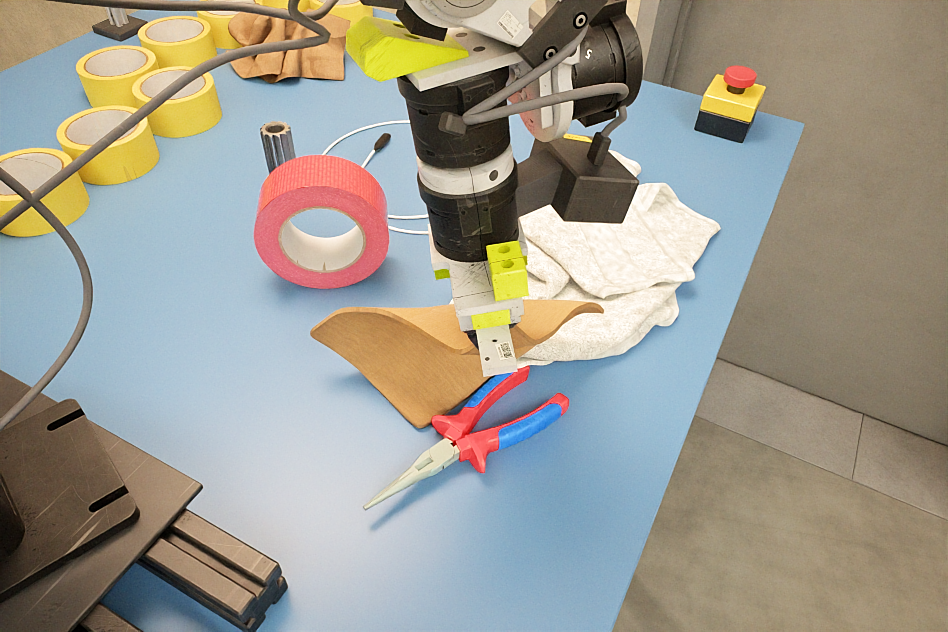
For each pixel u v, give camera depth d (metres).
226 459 0.564
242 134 0.902
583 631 0.480
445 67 0.350
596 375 0.640
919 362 1.453
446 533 0.526
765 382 1.674
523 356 0.622
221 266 0.725
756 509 1.435
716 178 0.870
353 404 0.607
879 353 1.485
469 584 0.500
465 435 0.560
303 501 0.541
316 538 0.520
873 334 1.463
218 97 0.965
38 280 0.701
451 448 0.557
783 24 1.168
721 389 1.654
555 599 0.494
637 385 0.633
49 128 0.895
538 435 0.591
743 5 1.179
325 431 0.587
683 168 0.883
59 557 0.446
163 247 0.742
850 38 1.134
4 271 0.708
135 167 0.819
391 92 0.992
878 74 1.148
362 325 0.599
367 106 0.962
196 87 0.932
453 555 0.515
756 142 0.932
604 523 0.537
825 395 1.627
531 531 0.530
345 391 0.617
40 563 0.443
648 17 1.072
